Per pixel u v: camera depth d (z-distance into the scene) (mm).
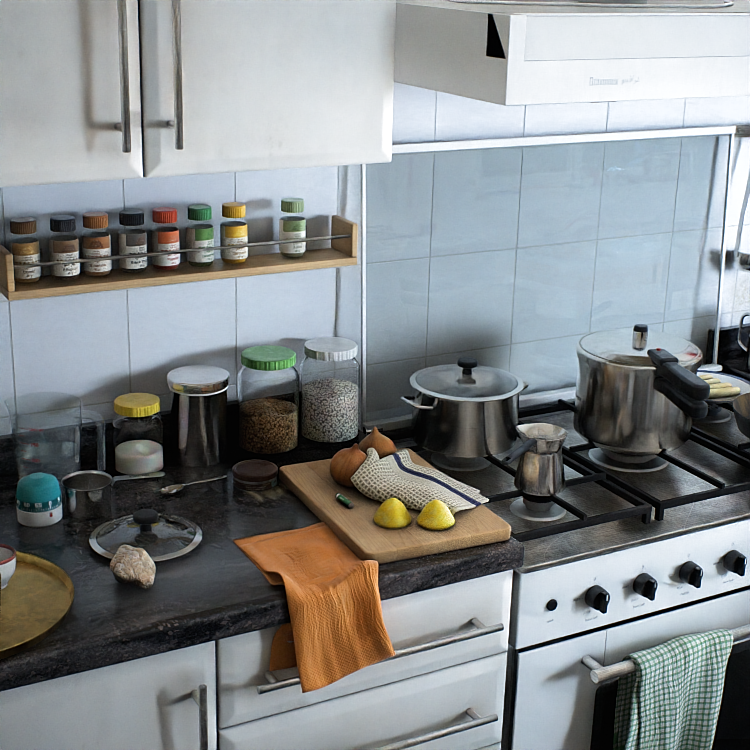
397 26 2155
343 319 2449
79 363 2223
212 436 2243
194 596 1815
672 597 2225
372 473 2082
